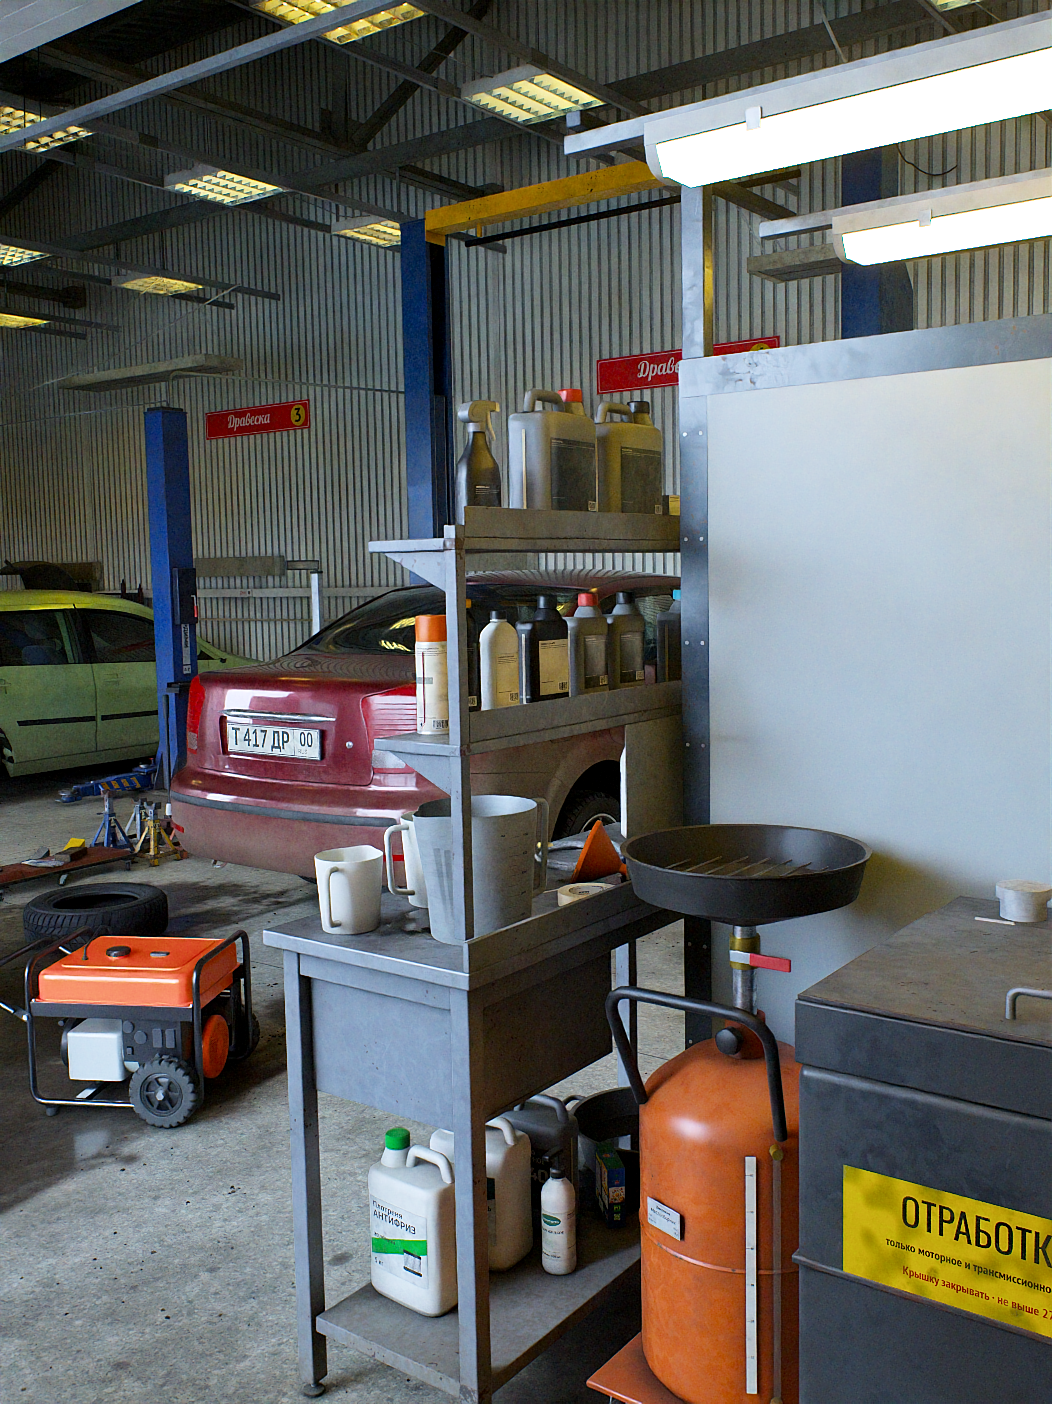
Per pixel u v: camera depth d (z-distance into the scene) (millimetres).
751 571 2448
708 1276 2132
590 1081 3960
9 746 9166
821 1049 1687
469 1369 2205
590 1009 2504
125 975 3729
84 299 15013
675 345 10530
